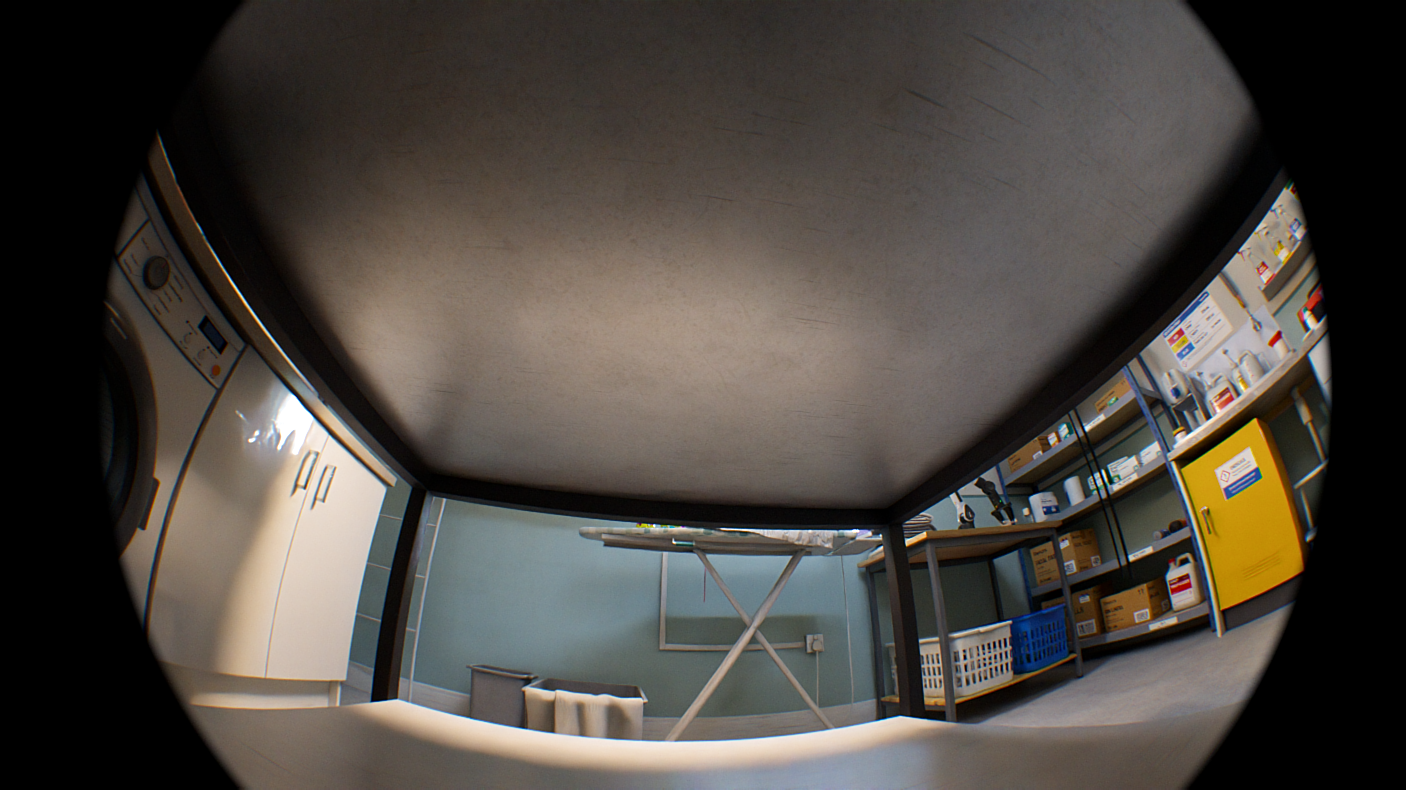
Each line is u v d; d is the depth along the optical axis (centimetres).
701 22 21.4
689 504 96.2
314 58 17.1
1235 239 22.6
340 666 79.5
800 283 42.0
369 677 121.1
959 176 30.2
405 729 43.4
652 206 34.4
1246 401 80.2
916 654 82.5
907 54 22.1
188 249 33.2
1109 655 141.5
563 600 167.9
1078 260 35.8
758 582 190.5
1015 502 246.5
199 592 35.8
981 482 192.4
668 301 44.2
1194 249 28.7
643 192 33.2
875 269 40.0
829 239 37.2
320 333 45.2
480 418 64.9
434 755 37.0
